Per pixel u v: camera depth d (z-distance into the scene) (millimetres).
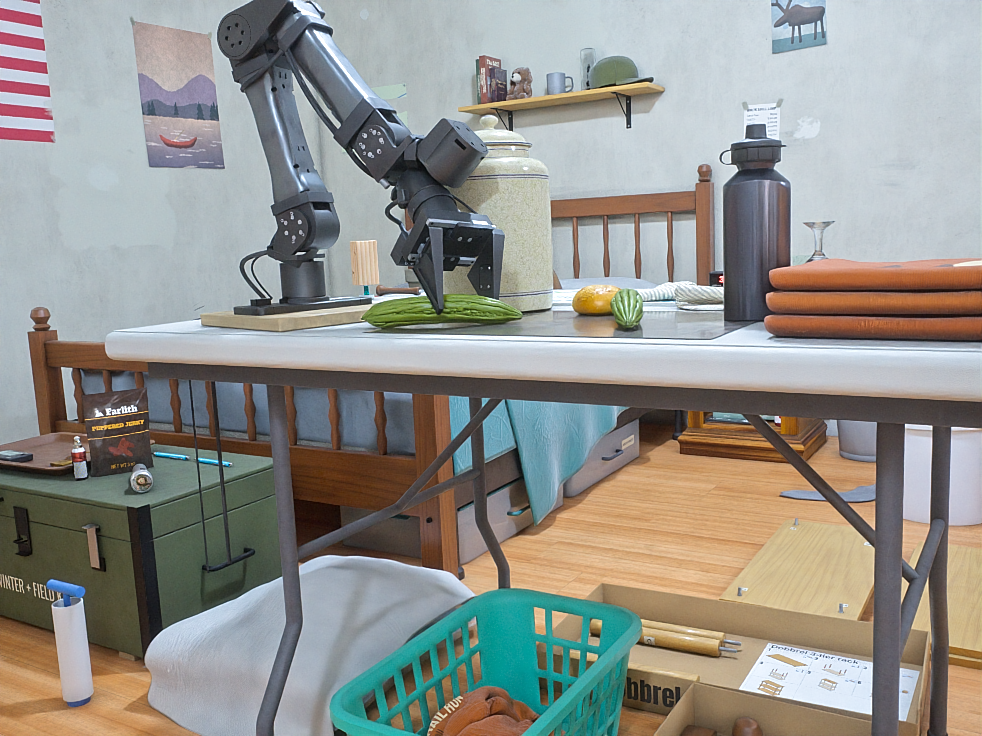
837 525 2414
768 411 855
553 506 2638
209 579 1975
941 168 3285
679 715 1479
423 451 2085
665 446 3565
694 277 3819
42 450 2369
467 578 2285
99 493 1929
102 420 2064
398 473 2154
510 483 2557
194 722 1638
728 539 2480
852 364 763
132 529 1824
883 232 3416
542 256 1247
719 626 1904
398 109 4461
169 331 1225
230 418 2495
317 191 1242
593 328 1003
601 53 3882
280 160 1231
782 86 3524
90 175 3618
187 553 1921
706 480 3063
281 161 1230
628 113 3857
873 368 754
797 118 3513
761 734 1443
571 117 3997
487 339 960
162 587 1869
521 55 4076
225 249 4227
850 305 808
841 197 3474
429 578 1910
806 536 2340
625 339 900
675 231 3831
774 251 991
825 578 2061
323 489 2288
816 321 825
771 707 1472
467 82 4239
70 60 3527
